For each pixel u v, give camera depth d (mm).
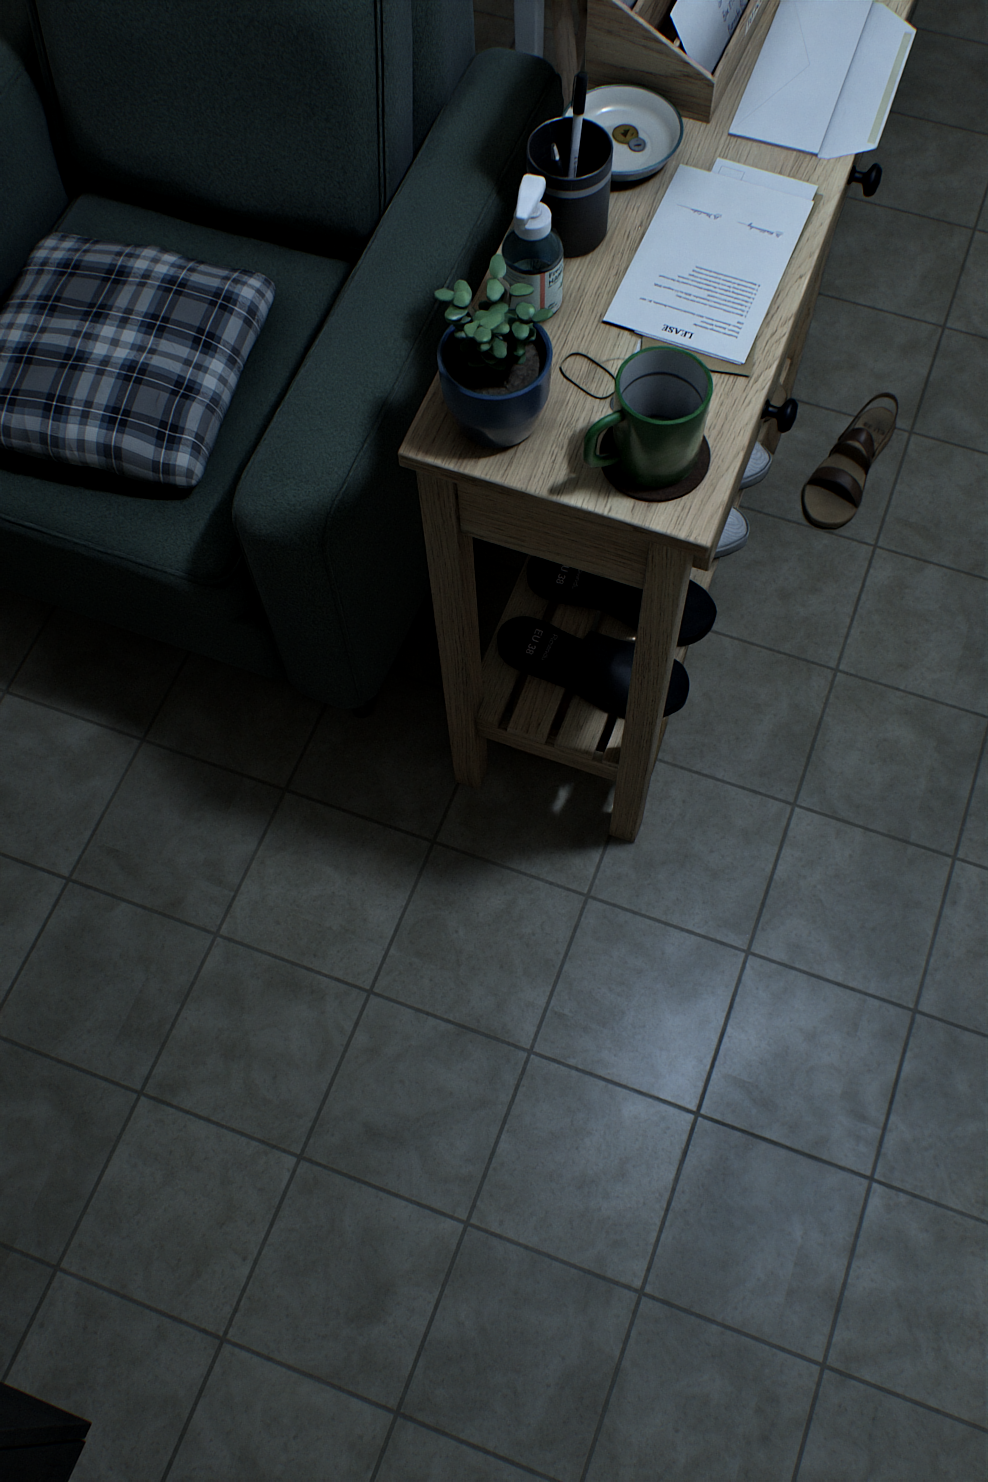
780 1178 1763
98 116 1782
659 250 1358
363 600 1664
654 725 1610
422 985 1878
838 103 1442
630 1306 1704
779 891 1922
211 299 1718
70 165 1899
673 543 1236
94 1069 1840
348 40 1588
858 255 2399
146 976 1892
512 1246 1736
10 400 1658
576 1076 1822
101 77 1730
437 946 1900
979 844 1945
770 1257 1724
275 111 1691
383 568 1682
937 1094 1802
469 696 1727
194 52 1658
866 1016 1847
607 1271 1721
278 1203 1764
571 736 1781
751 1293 1707
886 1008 1851
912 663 2066
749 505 2189
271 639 1815
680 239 1363
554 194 1291
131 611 1885
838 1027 1842
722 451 1263
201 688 2075
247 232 1882
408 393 1590
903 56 1469
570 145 1315
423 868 1948
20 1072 1841
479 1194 1763
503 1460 1637
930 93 2559
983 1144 1775
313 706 2058
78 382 1654
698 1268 1720
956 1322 1688
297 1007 1869
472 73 1762
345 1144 1792
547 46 2633
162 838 1976
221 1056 1844
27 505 1717
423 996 1872
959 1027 1838
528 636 1814
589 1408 1658
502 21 2664
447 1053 1839
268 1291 1720
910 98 2554
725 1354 1679
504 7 2680
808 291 1464
